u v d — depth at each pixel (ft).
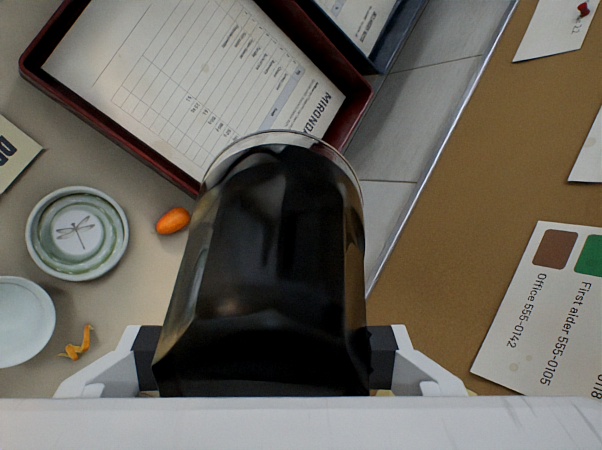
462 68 2.216
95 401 0.450
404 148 2.218
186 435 0.415
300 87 2.071
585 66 1.659
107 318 1.816
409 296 1.689
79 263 1.709
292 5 1.900
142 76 1.723
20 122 1.593
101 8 1.627
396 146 2.267
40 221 1.623
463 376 1.402
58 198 1.633
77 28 1.596
